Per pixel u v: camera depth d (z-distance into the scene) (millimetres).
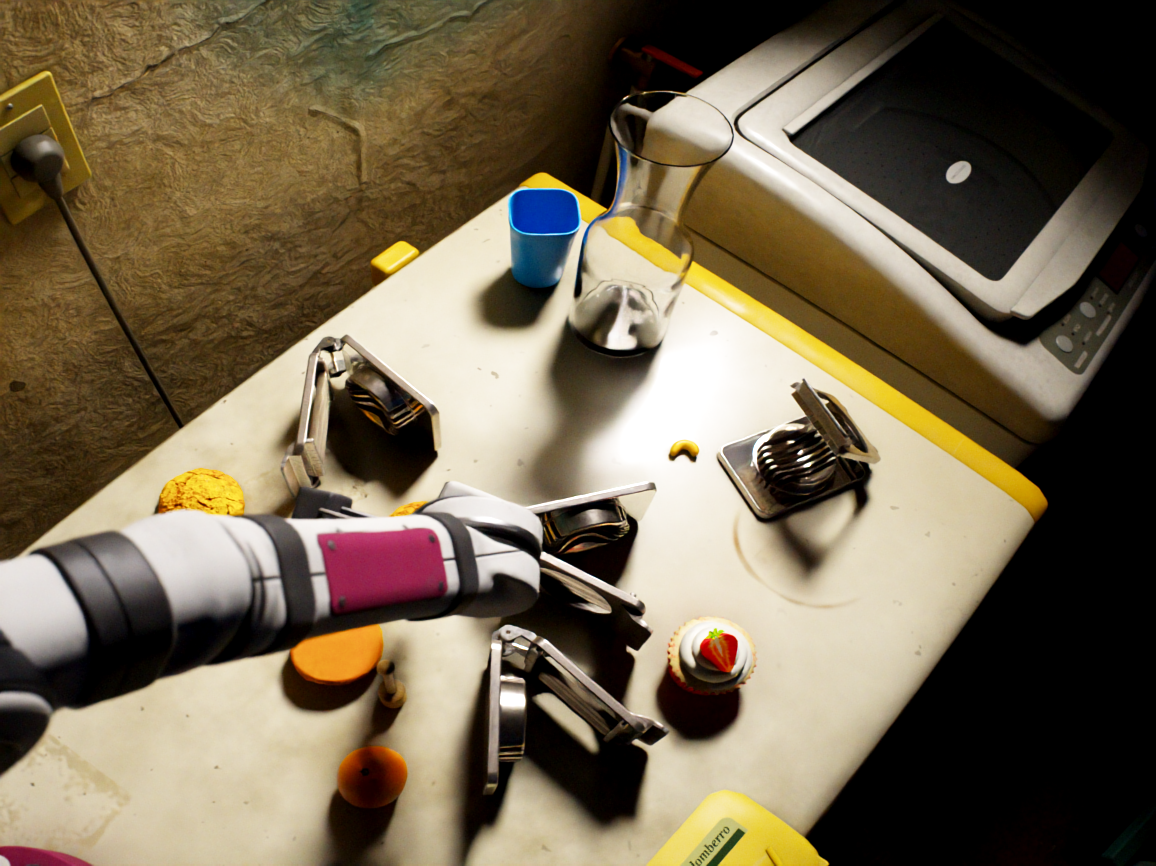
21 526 951
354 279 1147
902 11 1151
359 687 748
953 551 856
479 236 995
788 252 1022
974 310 966
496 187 1258
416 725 737
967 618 836
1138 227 1089
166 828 677
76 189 715
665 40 1322
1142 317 2230
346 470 845
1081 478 1969
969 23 1168
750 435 889
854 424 866
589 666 774
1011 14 1676
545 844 700
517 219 929
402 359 909
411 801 707
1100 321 1010
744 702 770
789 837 712
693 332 954
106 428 961
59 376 850
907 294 959
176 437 847
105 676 260
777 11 1430
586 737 745
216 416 861
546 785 723
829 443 791
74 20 600
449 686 755
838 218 961
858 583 832
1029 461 1978
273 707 733
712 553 835
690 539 839
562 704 756
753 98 1026
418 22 895
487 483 850
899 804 1592
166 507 792
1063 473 1971
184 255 877
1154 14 1969
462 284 960
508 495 846
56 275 762
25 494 922
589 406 899
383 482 842
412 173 1082
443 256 977
